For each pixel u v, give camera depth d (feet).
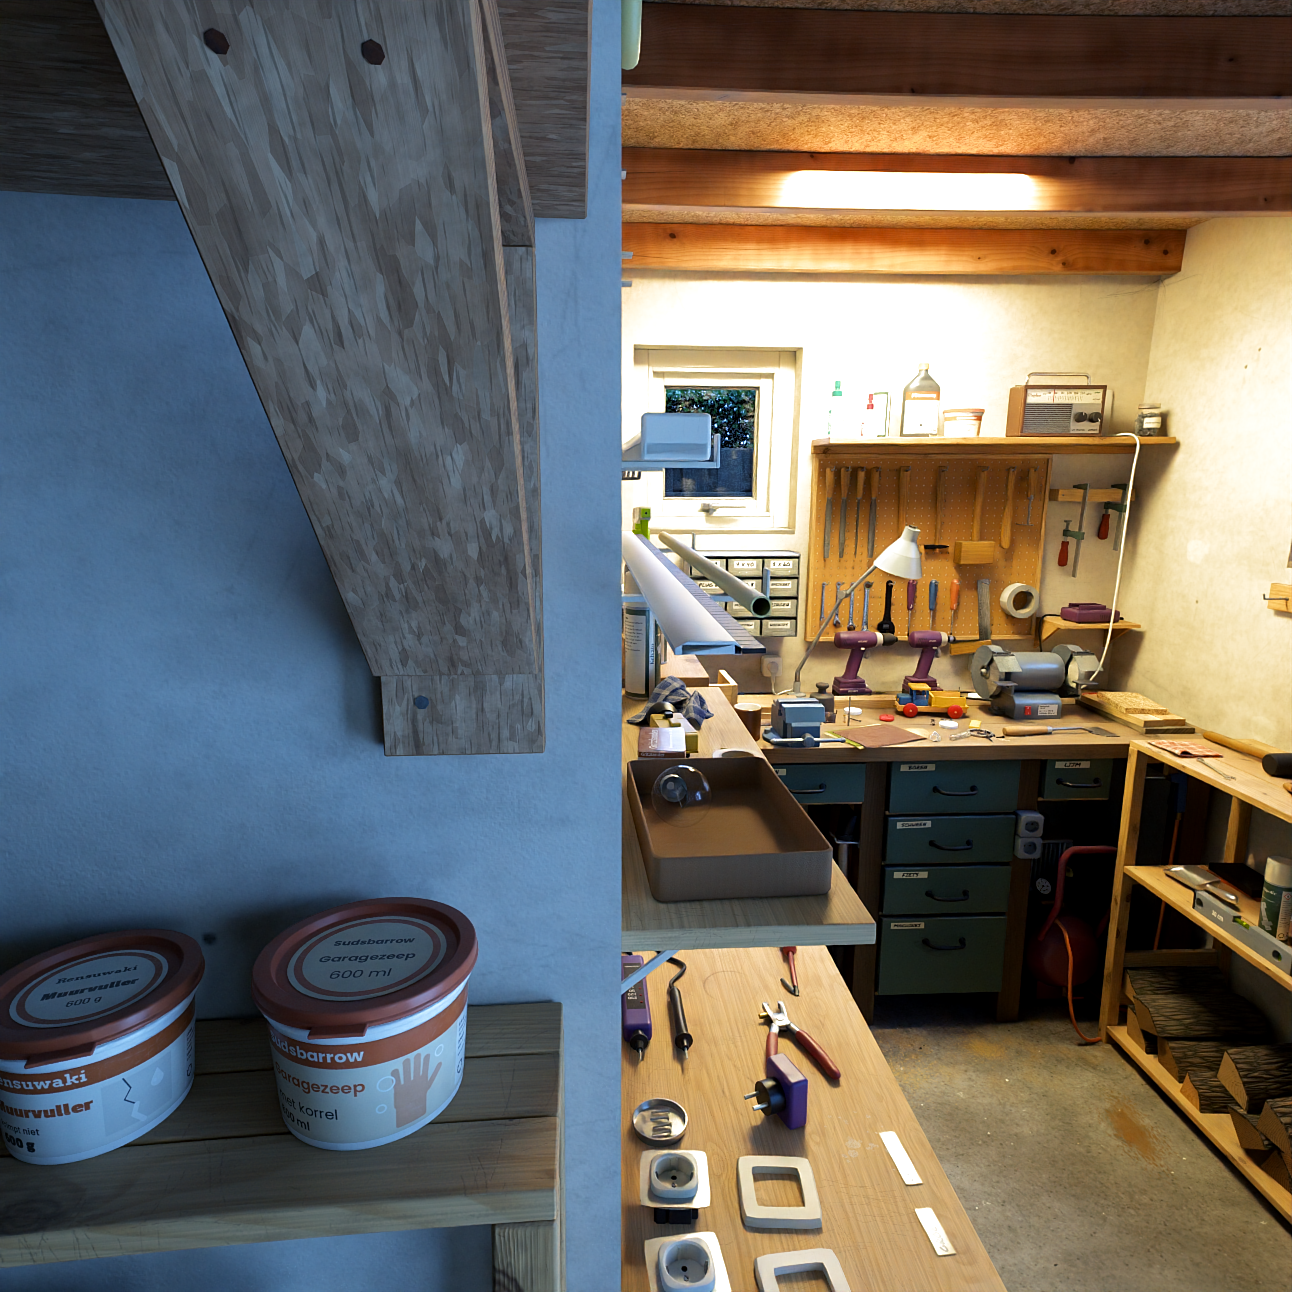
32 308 1.589
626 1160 3.088
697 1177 2.856
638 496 9.492
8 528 1.660
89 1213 1.408
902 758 7.824
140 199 1.567
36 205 1.558
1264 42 4.843
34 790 1.763
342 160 0.842
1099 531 9.597
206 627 1.723
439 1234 2.041
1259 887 7.404
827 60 4.684
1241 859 8.047
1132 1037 8.102
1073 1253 6.145
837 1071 3.487
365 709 1.781
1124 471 9.536
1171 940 8.573
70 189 1.519
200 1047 1.791
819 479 9.214
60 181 1.479
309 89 0.791
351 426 1.115
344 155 0.838
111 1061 1.489
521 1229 1.443
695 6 4.586
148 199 1.557
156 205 1.571
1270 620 7.734
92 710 1.739
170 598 1.707
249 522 1.689
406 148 0.835
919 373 8.802
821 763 7.878
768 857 2.241
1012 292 9.064
